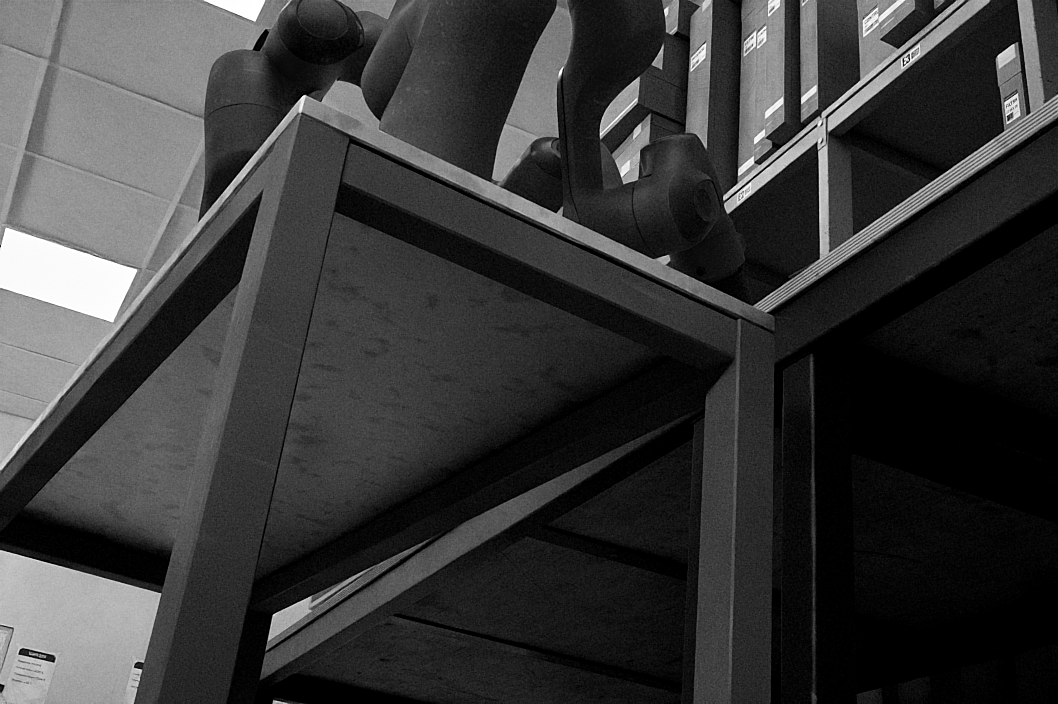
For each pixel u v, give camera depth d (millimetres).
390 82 1233
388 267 945
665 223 1443
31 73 4435
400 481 1311
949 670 1723
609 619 1851
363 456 1264
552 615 1864
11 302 5947
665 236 1453
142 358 1044
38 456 1263
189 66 4307
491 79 1142
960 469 1178
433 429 1189
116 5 4078
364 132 817
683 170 1478
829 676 883
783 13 2739
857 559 1532
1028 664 1663
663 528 1512
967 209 870
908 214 923
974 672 1744
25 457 1296
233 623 651
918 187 2701
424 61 1137
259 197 819
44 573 6855
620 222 1468
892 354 1096
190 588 645
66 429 1194
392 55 1220
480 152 1125
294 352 729
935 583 1576
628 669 2078
